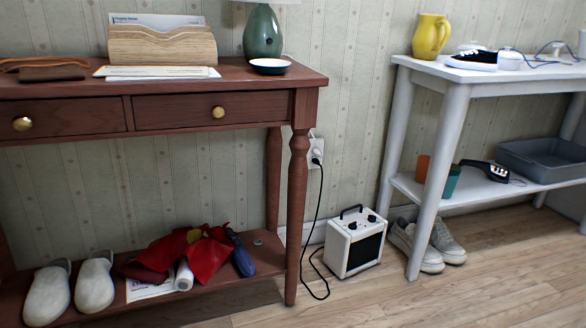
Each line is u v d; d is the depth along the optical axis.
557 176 1.472
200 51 0.922
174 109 0.829
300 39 1.172
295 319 1.209
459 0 1.321
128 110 0.796
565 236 1.731
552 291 1.391
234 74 0.870
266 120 0.923
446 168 1.186
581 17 1.576
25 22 0.903
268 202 1.307
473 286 1.393
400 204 1.677
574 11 1.547
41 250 1.167
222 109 0.837
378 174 1.548
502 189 1.421
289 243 1.127
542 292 1.383
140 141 1.130
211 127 0.881
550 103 1.749
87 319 1.166
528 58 1.418
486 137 1.690
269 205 1.310
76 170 1.099
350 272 1.379
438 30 1.186
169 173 1.209
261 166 1.324
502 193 1.391
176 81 0.776
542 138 1.738
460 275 1.445
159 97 0.806
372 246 1.394
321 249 1.547
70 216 1.153
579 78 1.190
